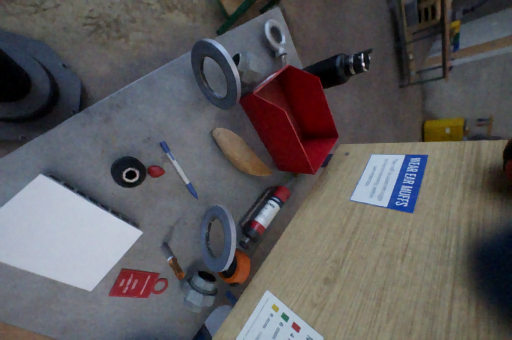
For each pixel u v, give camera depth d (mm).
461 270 279
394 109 4104
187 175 383
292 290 393
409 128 5169
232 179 454
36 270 231
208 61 393
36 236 226
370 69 3079
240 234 482
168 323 378
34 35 760
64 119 812
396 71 4045
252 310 403
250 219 499
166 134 352
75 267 254
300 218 531
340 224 452
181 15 1136
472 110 5452
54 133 255
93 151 285
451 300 261
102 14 897
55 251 239
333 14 2242
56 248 239
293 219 542
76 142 271
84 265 260
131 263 328
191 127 381
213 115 410
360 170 548
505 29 5034
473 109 5421
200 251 414
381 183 475
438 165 429
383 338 269
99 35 898
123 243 285
